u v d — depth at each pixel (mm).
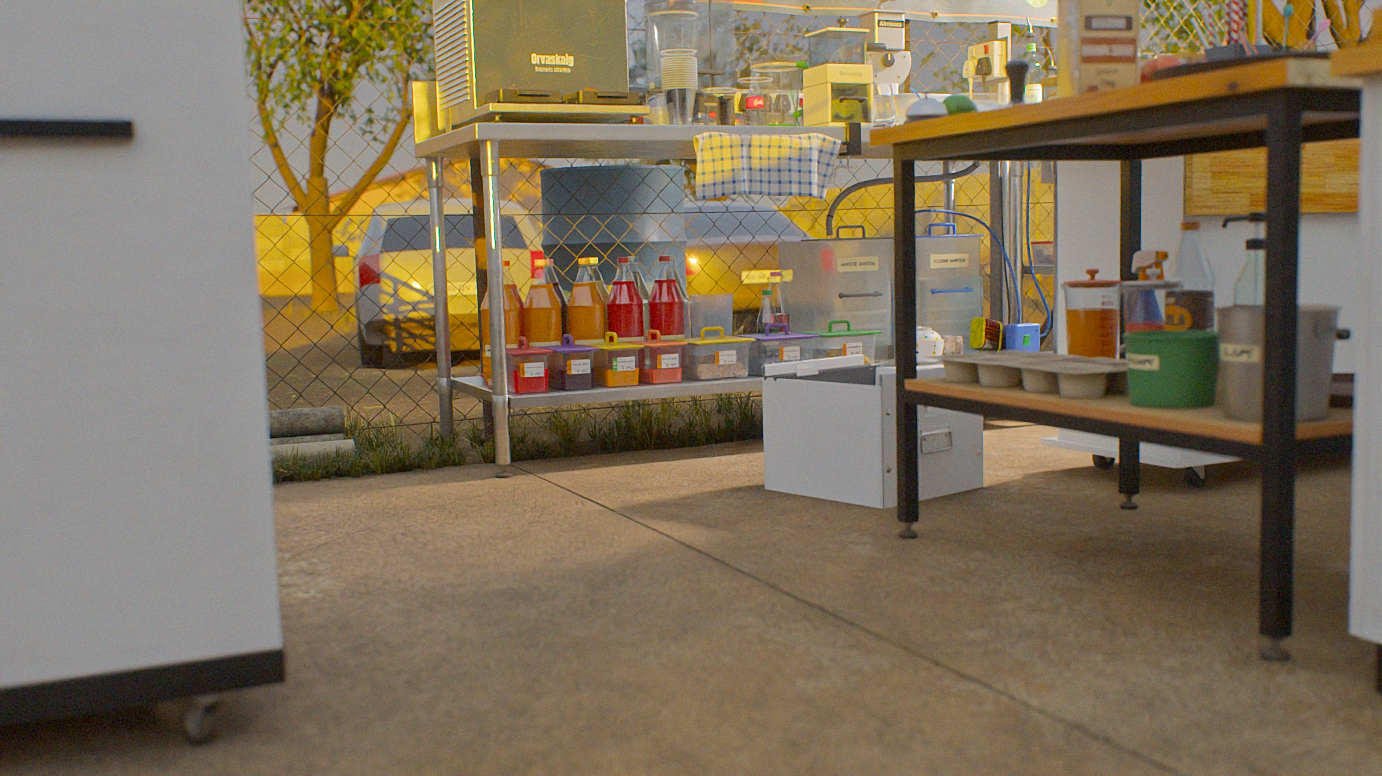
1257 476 3121
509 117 3457
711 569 2369
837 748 1517
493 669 1835
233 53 1511
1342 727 1541
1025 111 2113
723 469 3419
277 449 3516
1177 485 3037
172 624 1536
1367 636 1633
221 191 1518
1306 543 2445
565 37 3507
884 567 2349
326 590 2294
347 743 1573
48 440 1468
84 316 1472
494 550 2567
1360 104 1753
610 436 3797
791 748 1521
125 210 1480
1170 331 2117
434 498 3127
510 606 2157
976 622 1999
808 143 3550
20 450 1458
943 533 2607
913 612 2061
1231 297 2920
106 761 1539
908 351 2532
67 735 1627
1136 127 1939
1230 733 1531
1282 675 1726
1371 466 1611
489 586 2290
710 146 3448
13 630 1470
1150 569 2286
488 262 3323
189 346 1518
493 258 3317
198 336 1521
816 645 1906
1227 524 2620
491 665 1853
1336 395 1960
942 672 1773
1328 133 2279
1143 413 1967
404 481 3371
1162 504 2829
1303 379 1819
